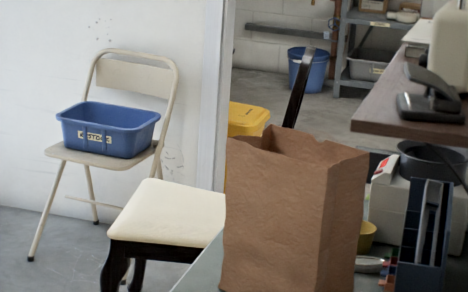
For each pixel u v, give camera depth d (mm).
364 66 6704
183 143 4400
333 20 6924
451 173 2605
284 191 2186
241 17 7224
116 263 3433
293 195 2173
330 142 2278
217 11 4178
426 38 2223
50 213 4671
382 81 1970
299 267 2207
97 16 4342
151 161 4464
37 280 4044
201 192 3730
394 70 2056
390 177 2600
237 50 7299
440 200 2451
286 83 7027
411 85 1956
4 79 4543
